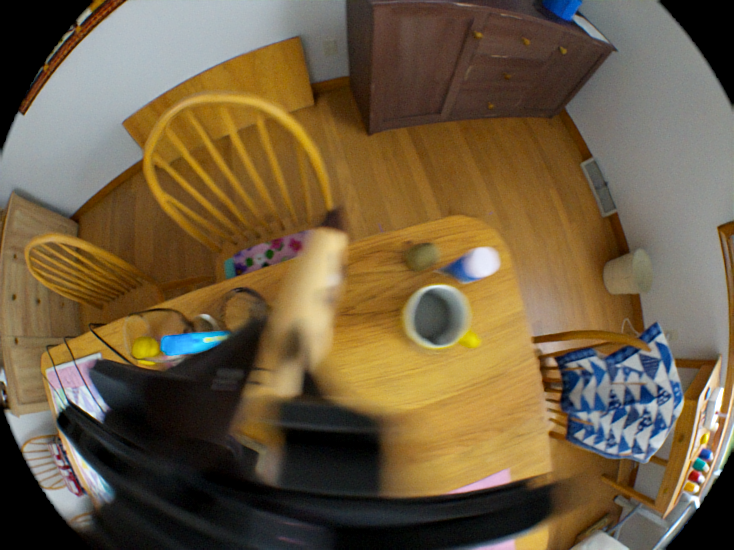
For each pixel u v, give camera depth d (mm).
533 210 1290
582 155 1357
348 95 1345
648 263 1017
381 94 984
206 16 578
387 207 1259
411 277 450
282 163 1277
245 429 407
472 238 462
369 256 453
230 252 759
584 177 1336
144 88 750
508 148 1331
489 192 1288
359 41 817
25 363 456
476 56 813
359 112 1329
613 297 1241
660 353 325
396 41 711
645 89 628
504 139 1339
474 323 444
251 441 394
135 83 683
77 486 438
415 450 412
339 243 198
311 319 138
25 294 570
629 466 900
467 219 466
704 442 347
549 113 1285
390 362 432
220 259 755
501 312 447
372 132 1297
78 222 1206
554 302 1225
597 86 956
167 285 847
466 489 401
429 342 375
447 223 464
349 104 1336
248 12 662
